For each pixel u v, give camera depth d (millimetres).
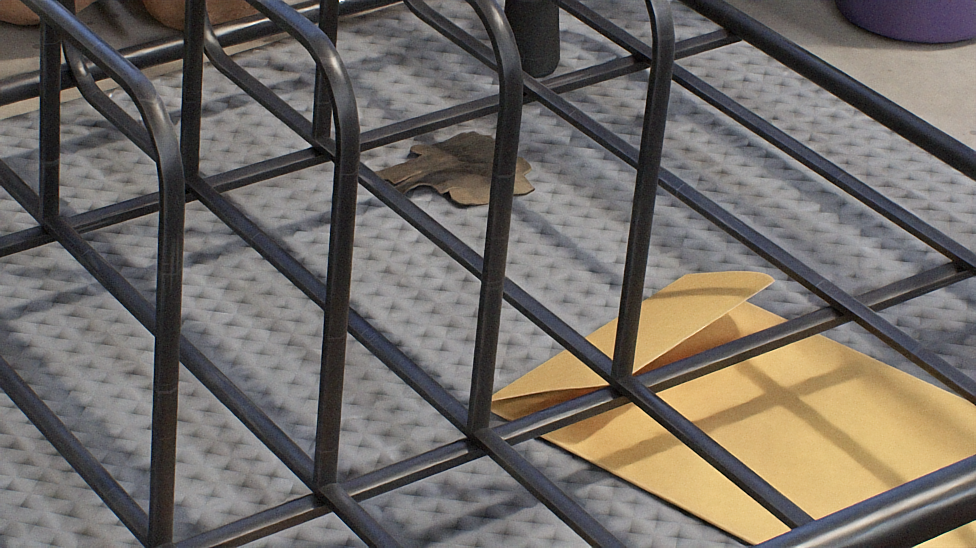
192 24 500
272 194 557
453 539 456
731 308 497
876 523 255
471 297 524
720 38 582
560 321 474
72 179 560
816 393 495
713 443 442
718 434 482
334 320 414
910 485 259
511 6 599
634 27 628
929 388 498
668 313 504
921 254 542
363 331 470
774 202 560
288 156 529
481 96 598
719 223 508
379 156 573
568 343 469
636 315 453
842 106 595
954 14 624
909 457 478
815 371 501
